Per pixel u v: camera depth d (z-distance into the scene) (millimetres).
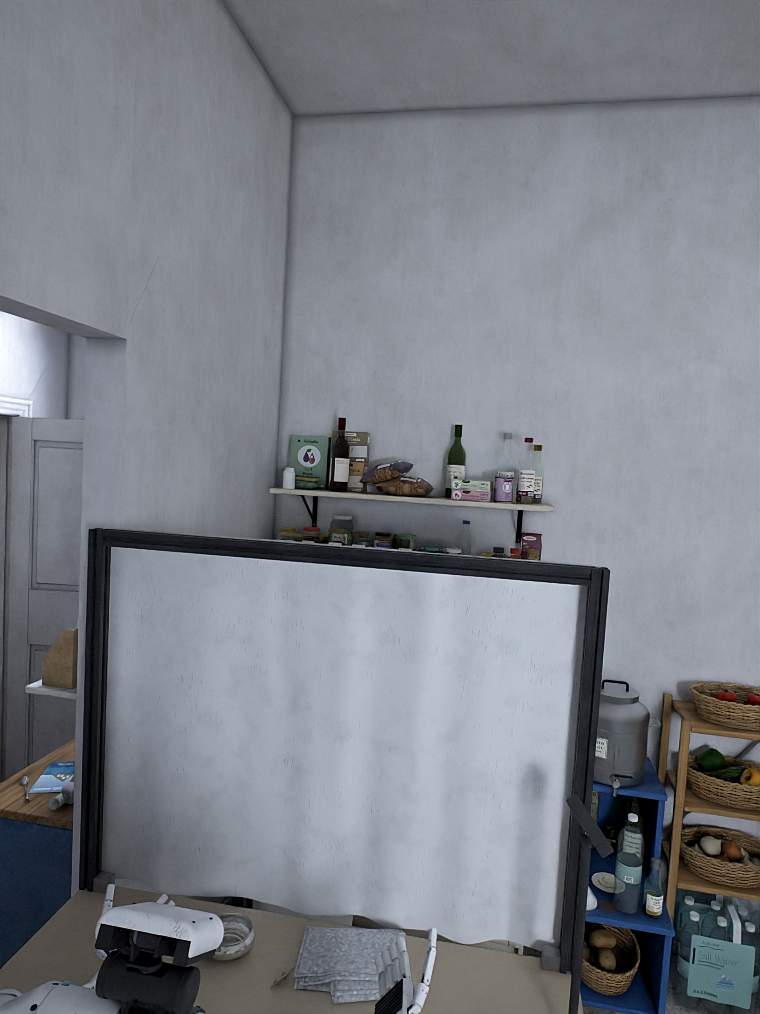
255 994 1417
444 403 2768
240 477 2538
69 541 3291
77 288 1540
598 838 1220
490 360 2722
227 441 2401
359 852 1672
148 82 1762
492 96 2585
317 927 1607
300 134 2822
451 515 2788
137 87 1716
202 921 794
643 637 2666
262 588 1661
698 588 2616
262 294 2626
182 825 1712
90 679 1684
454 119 2697
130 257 1737
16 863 1913
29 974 1436
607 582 1460
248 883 1723
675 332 2581
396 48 2323
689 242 2554
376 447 2833
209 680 1683
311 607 1641
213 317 2225
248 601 1667
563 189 2631
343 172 2796
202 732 1693
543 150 2637
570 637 1543
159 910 805
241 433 2518
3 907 1930
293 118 2824
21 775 2119
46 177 1418
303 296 2858
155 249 1851
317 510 2899
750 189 2503
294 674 1664
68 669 1881
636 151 2572
